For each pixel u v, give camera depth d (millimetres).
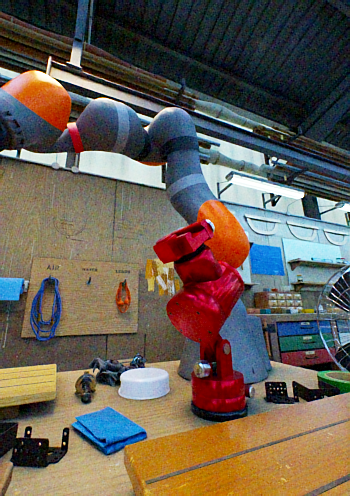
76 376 618
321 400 329
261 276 3125
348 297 760
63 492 215
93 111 593
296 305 2906
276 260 3307
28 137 483
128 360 2074
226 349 402
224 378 380
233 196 3644
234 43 3380
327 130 4002
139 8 2959
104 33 3155
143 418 365
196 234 400
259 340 673
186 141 694
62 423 352
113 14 2996
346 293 766
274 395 451
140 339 2297
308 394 419
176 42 3332
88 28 2530
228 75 3625
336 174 2759
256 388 502
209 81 3819
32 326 1873
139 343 2283
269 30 3278
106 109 587
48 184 2353
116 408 405
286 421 267
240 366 544
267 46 3472
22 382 437
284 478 176
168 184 730
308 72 3825
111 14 3010
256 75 3797
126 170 3020
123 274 2383
